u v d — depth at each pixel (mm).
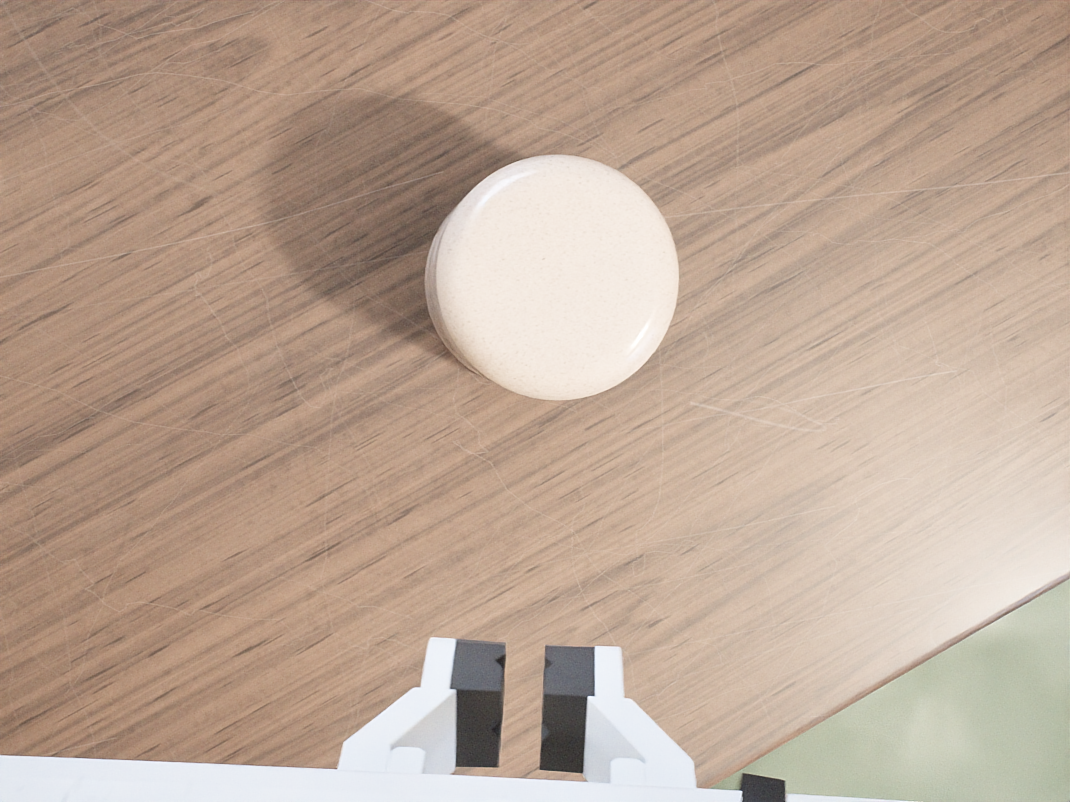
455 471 497
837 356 514
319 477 490
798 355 512
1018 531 528
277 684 493
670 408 506
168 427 482
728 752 518
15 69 468
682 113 500
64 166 472
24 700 482
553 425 501
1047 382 525
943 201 515
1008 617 840
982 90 514
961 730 841
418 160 488
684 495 509
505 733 506
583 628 507
